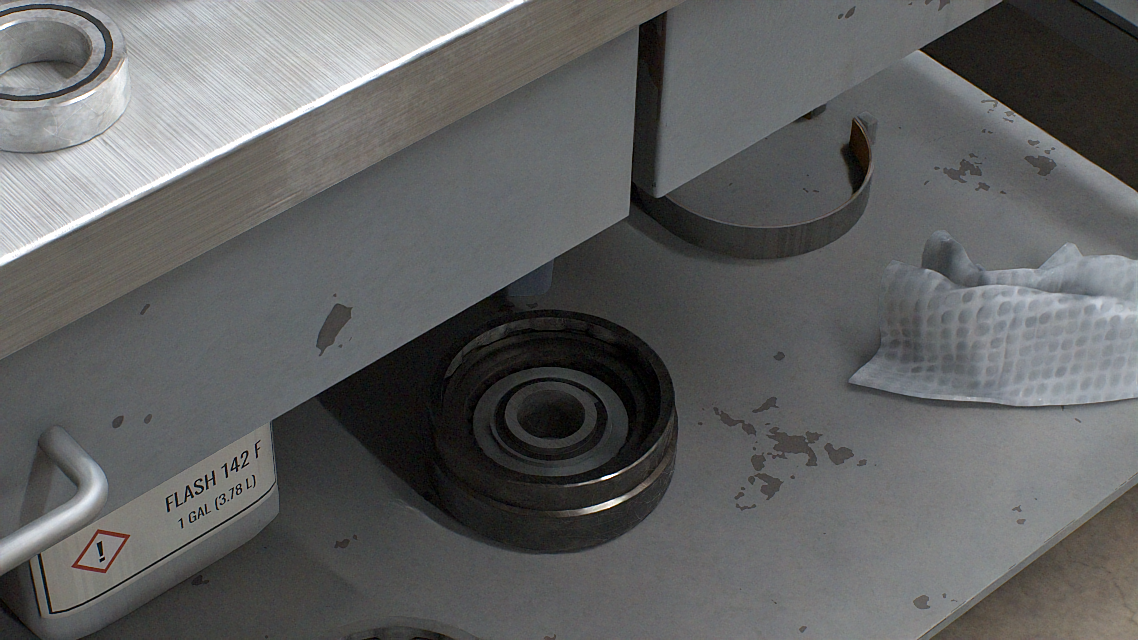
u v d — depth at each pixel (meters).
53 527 0.766
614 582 1.522
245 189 0.775
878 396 1.645
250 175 0.773
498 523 1.522
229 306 0.824
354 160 0.804
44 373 0.780
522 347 1.604
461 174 0.872
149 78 0.783
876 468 1.597
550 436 1.610
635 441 1.545
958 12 1.049
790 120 1.004
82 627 1.468
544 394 1.581
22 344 0.744
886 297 1.623
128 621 1.491
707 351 1.673
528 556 1.536
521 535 1.522
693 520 1.561
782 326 1.692
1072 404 1.644
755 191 1.795
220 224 0.776
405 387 1.641
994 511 1.572
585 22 0.848
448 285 0.904
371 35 0.802
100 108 0.756
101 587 1.457
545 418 1.598
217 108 0.773
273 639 1.484
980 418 1.632
